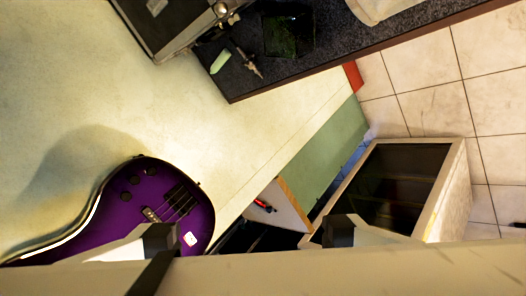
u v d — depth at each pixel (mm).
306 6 553
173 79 828
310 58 627
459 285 54
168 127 816
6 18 593
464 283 55
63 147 654
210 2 505
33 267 62
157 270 53
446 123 1375
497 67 1105
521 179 1334
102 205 591
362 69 1455
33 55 621
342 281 56
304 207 1286
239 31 702
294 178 1247
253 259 64
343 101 1388
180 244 115
